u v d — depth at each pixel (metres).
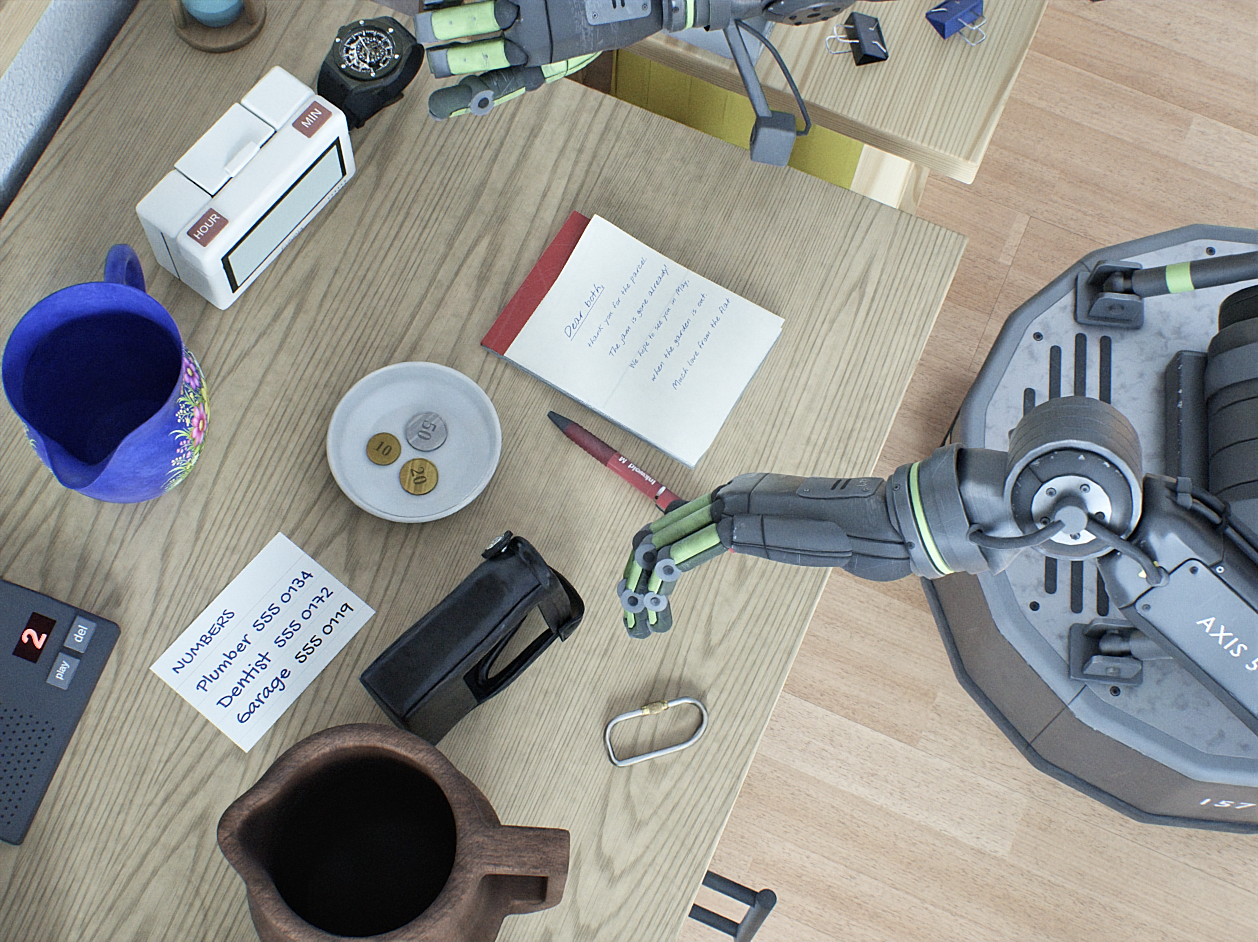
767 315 1.176
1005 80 1.272
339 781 0.998
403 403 1.149
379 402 1.144
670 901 1.054
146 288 1.177
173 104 1.224
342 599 1.109
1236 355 1.620
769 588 1.120
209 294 1.154
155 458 1.049
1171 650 0.972
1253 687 0.969
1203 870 1.810
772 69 1.270
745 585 1.120
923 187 1.978
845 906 1.788
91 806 1.063
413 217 1.200
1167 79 2.122
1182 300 1.744
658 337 1.168
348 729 0.904
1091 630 1.605
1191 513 0.955
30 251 1.183
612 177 1.214
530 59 1.095
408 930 0.874
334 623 1.104
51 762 1.059
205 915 1.043
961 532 0.959
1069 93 2.111
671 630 1.109
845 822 1.816
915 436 1.959
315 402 1.153
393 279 1.184
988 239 2.043
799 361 1.173
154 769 1.071
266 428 1.146
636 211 1.206
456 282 1.185
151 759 1.073
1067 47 2.133
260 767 1.073
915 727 1.851
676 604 1.115
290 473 1.136
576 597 1.096
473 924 0.943
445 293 1.182
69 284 1.176
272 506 1.129
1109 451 0.930
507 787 1.074
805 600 1.118
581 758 1.081
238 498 1.130
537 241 1.196
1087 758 1.691
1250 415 1.595
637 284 1.181
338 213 1.199
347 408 1.132
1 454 1.135
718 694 1.096
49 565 1.112
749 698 1.096
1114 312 1.710
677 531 1.016
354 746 0.906
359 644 1.100
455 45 1.108
